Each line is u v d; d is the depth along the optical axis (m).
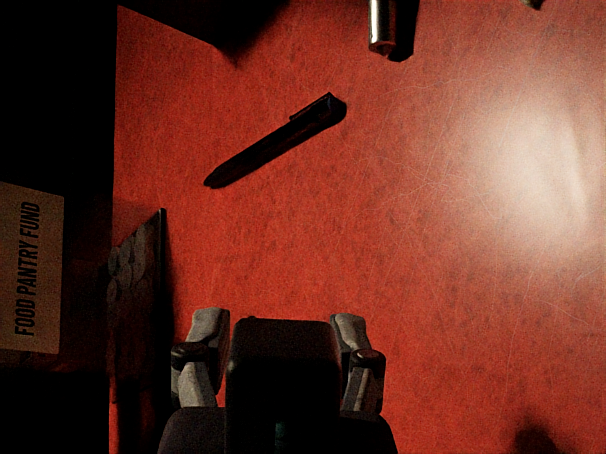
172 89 0.549
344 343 0.233
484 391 0.284
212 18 0.477
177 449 0.145
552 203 0.268
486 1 0.305
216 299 0.460
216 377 0.224
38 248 0.463
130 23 0.637
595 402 0.246
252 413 0.135
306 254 0.388
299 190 0.400
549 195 0.269
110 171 3.203
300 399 0.135
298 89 0.411
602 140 0.254
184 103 0.530
